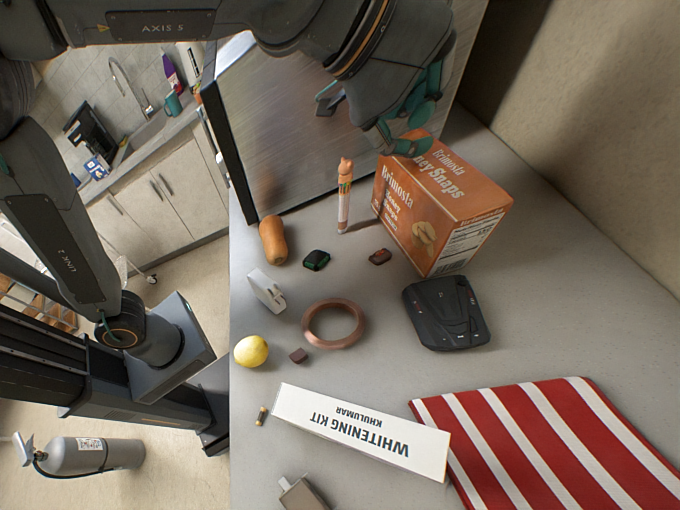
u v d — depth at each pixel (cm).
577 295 25.4
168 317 70.9
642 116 22.4
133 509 140.5
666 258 22.5
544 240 28.7
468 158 37.7
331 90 34.7
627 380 21.6
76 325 281.1
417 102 25.0
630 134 23.3
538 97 30.6
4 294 216.8
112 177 155.8
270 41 20.0
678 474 18.1
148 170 160.6
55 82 153.3
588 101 25.9
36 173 24.2
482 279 30.3
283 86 34.5
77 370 53.7
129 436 166.6
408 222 33.0
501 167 34.7
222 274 187.2
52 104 163.6
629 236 24.7
